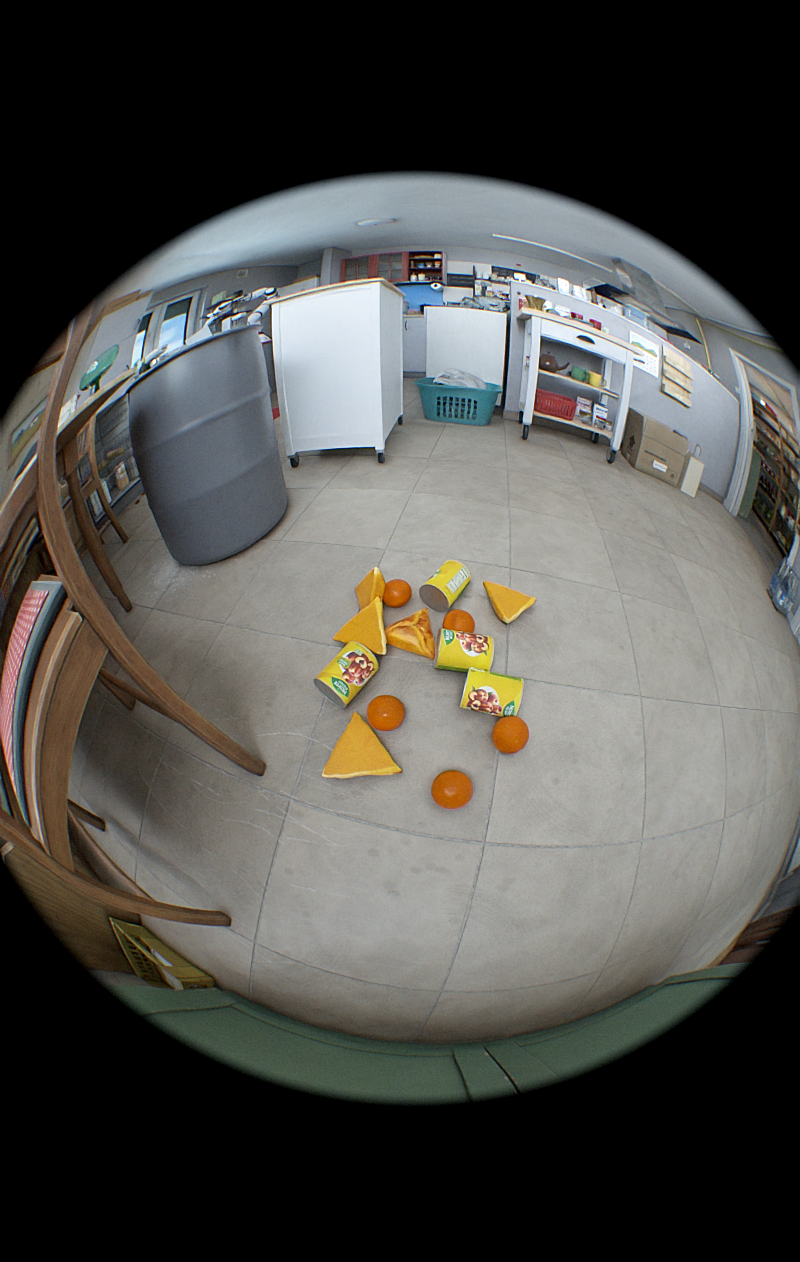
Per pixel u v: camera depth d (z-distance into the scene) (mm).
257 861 440
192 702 625
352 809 517
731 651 706
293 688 657
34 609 150
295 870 439
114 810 422
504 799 526
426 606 789
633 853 425
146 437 487
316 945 345
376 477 1193
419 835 493
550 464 1352
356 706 637
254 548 939
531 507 1078
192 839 441
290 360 856
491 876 441
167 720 592
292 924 368
